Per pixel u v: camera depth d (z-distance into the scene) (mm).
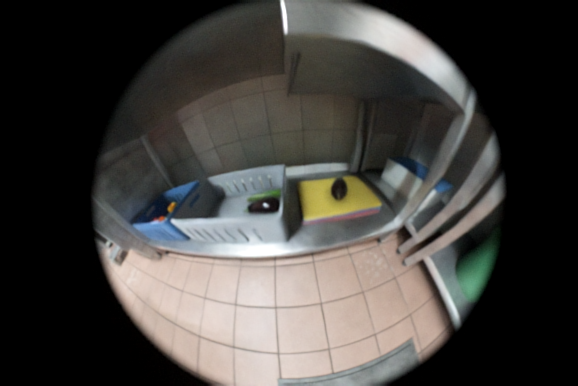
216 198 585
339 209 428
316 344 206
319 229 415
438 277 175
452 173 331
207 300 315
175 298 267
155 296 220
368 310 277
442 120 293
